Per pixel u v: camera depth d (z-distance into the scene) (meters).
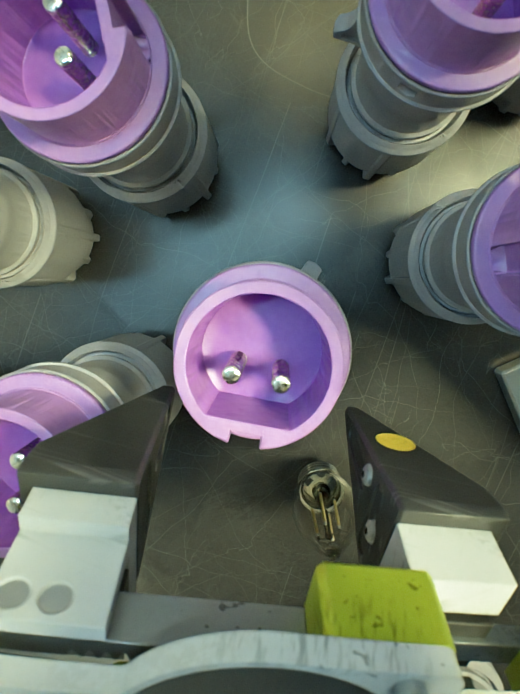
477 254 0.149
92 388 0.166
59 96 0.153
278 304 0.159
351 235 0.285
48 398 0.154
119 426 0.129
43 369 0.163
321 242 0.287
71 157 0.150
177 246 0.290
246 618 0.095
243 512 0.312
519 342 0.290
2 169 0.219
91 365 0.204
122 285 0.295
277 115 0.278
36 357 0.303
